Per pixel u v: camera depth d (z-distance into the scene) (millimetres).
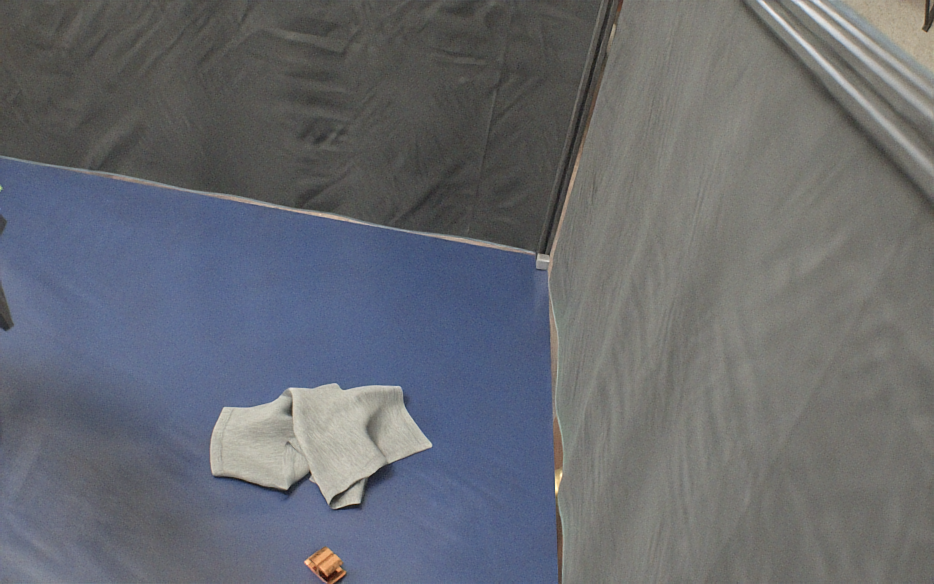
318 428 821
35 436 772
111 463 761
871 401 292
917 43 1612
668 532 480
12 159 1196
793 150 409
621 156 838
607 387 708
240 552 705
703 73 583
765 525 355
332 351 956
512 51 1065
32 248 1022
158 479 755
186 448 792
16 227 1054
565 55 1061
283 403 835
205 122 1147
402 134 1134
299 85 1106
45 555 669
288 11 1050
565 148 1108
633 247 721
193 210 1167
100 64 1111
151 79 1117
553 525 793
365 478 789
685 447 485
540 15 1035
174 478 759
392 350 978
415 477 813
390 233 1211
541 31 1047
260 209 1203
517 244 1232
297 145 1158
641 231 696
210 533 715
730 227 476
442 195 1191
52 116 1154
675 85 674
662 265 606
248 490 763
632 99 839
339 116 1134
